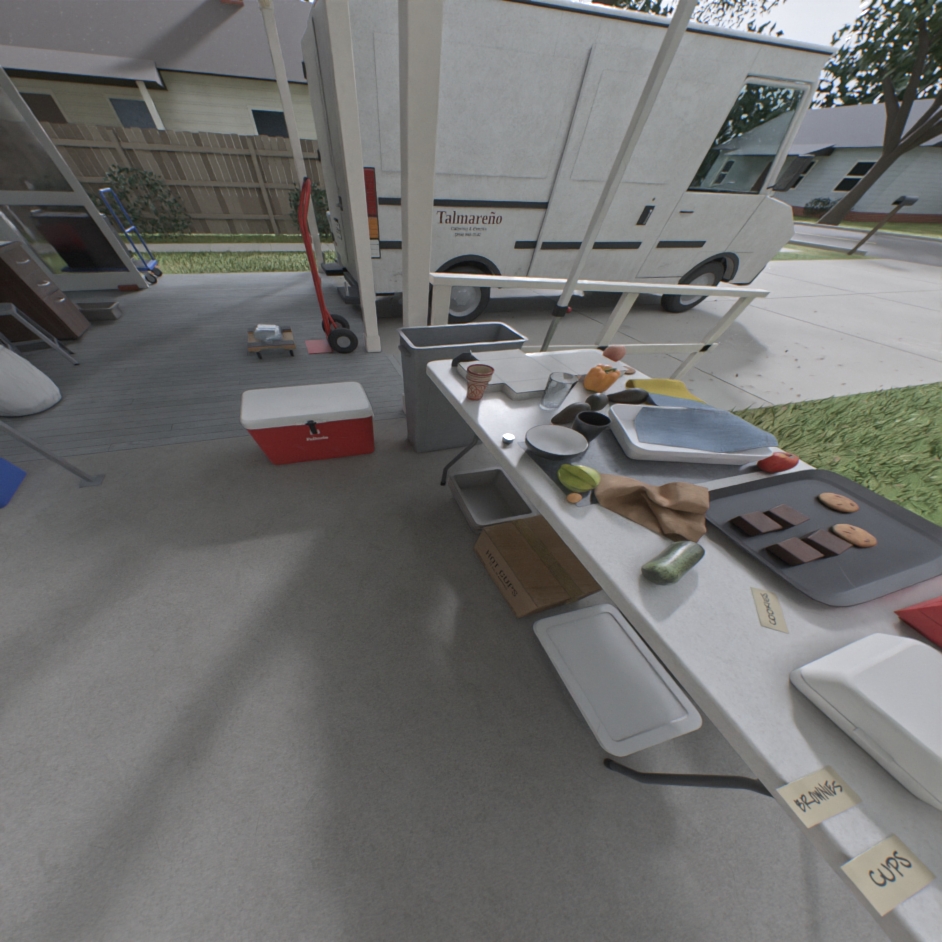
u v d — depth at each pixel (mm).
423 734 947
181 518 1477
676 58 2327
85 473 1578
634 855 793
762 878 774
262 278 4466
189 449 1824
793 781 389
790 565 603
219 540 1399
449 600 1243
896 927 324
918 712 384
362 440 1729
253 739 925
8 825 791
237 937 690
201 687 1011
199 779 862
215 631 1131
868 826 364
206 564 1315
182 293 3858
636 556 611
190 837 788
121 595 1211
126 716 952
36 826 792
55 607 1171
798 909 743
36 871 743
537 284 1594
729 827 833
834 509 707
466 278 1484
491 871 767
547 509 699
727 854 800
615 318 1917
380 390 2375
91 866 751
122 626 1132
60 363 2497
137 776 862
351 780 871
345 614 1190
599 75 2300
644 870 776
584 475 695
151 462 1736
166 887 733
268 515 1507
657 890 755
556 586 1051
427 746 928
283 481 1669
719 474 789
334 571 1313
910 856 348
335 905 724
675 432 897
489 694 1025
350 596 1240
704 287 1902
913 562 617
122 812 814
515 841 802
